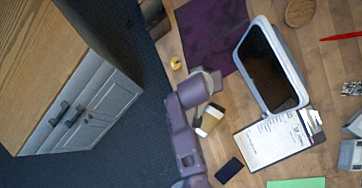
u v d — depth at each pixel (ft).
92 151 5.900
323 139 1.873
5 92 3.143
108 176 5.998
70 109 3.478
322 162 1.937
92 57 2.804
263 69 1.537
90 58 2.793
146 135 5.308
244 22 1.759
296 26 1.666
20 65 2.934
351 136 1.817
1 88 3.142
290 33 1.726
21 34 2.791
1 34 2.875
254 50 1.499
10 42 2.872
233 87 1.959
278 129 1.947
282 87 1.467
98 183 6.170
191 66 2.000
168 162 5.358
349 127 1.725
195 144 1.115
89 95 3.523
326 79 1.749
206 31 1.880
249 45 1.515
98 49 3.121
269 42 1.324
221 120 2.074
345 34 1.624
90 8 4.779
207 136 2.158
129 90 4.455
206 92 1.106
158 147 5.314
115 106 4.597
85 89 3.301
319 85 1.774
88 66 2.898
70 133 4.189
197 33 1.901
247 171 2.150
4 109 3.243
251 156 2.083
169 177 5.474
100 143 5.751
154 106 5.033
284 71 1.357
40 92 2.972
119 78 3.727
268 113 1.852
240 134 2.051
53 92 2.912
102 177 6.067
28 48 2.822
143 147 5.429
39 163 6.579
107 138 5.645
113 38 4.833
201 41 1.915
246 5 1.752
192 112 2.129
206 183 1.148
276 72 1.429
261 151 2.044
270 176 2.101
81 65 2.786
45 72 2.856
